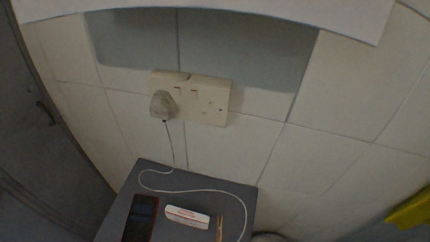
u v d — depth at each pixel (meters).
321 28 0.094
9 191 0.370
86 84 0.411
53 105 0.522
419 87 0.196
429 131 0.232
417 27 0.145
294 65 0.258
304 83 0.272
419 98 0.206
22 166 0.421
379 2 0.069
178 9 0.244
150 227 0.416
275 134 0.364
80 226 0.738
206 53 0.285
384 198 0.416
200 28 0.258
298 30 0.221
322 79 0.257
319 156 0.372
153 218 0.433
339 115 0.289
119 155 0.626
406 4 0.136
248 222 0.442
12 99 0.364
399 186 0.363
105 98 0.428
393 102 0.234
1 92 0.325
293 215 0.611
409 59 0.179
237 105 0.340
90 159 0.761
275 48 0.249
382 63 0.203
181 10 0.244
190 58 0.298
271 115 0.334
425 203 0.320
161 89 0.317
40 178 0.496
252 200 0.485
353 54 0.214
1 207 0.335
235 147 0.423
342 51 0.218
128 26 0.280
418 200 0.318
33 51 0.376
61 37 0.324
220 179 0.544
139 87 0.372
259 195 0.556
